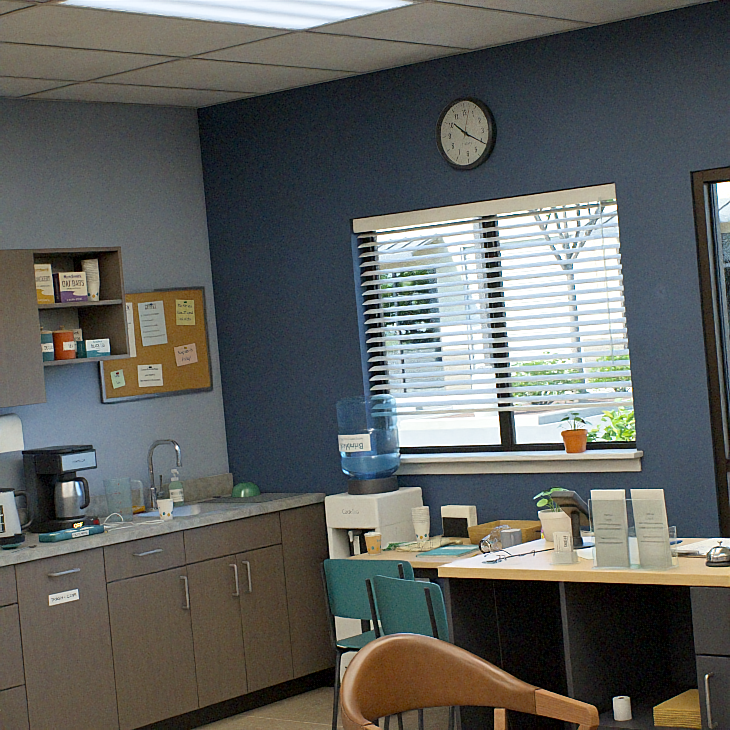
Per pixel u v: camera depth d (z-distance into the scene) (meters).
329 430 8.053
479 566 5.013
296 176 8.068
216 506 7.975
